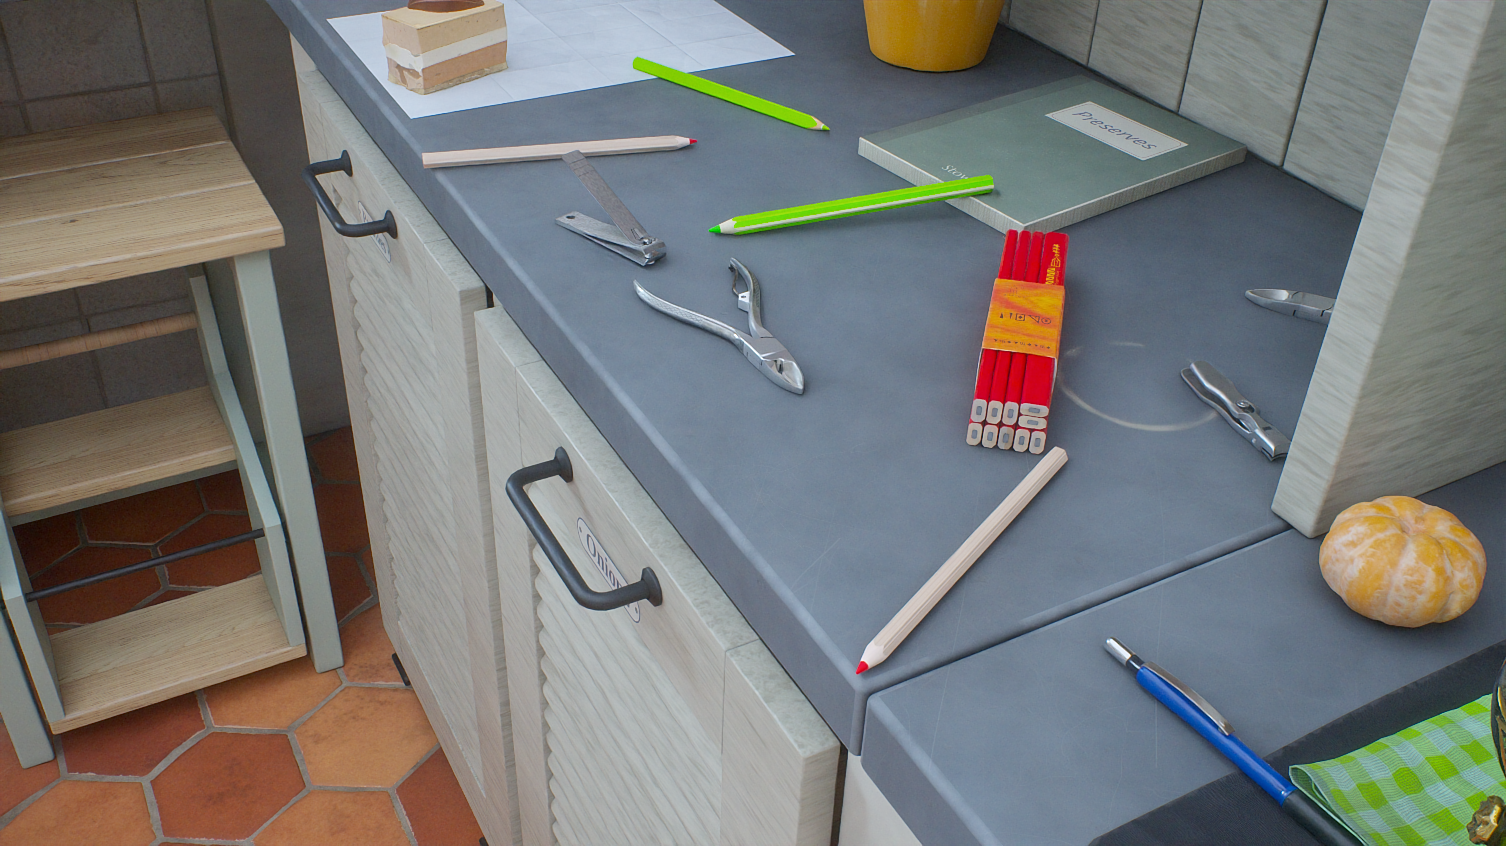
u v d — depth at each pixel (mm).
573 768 1016
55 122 1755
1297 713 525
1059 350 729
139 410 1684
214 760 1587
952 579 570
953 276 790
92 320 1909
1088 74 1052
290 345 1998
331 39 1056
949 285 781
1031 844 471
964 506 620
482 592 1121
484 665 1187
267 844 1496
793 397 685
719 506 614
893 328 741
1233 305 774
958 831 487
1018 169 881
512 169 883
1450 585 539
